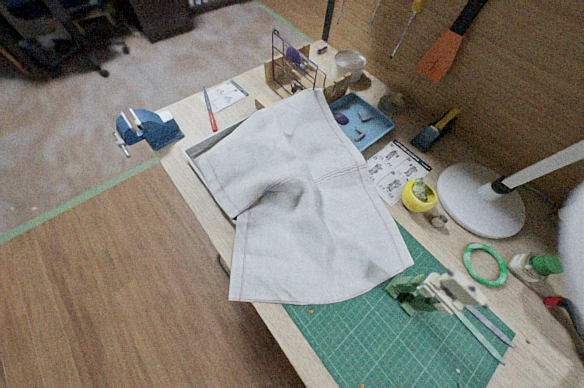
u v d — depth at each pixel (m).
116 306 0.933
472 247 0.389
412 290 0.305
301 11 2.195
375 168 0.467
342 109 0.544
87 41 1.572
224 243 0.378
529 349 0.329
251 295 0.340
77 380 0.817
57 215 1.101
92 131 1.357
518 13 0.355
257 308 0.335
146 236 1.077
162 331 0.901
